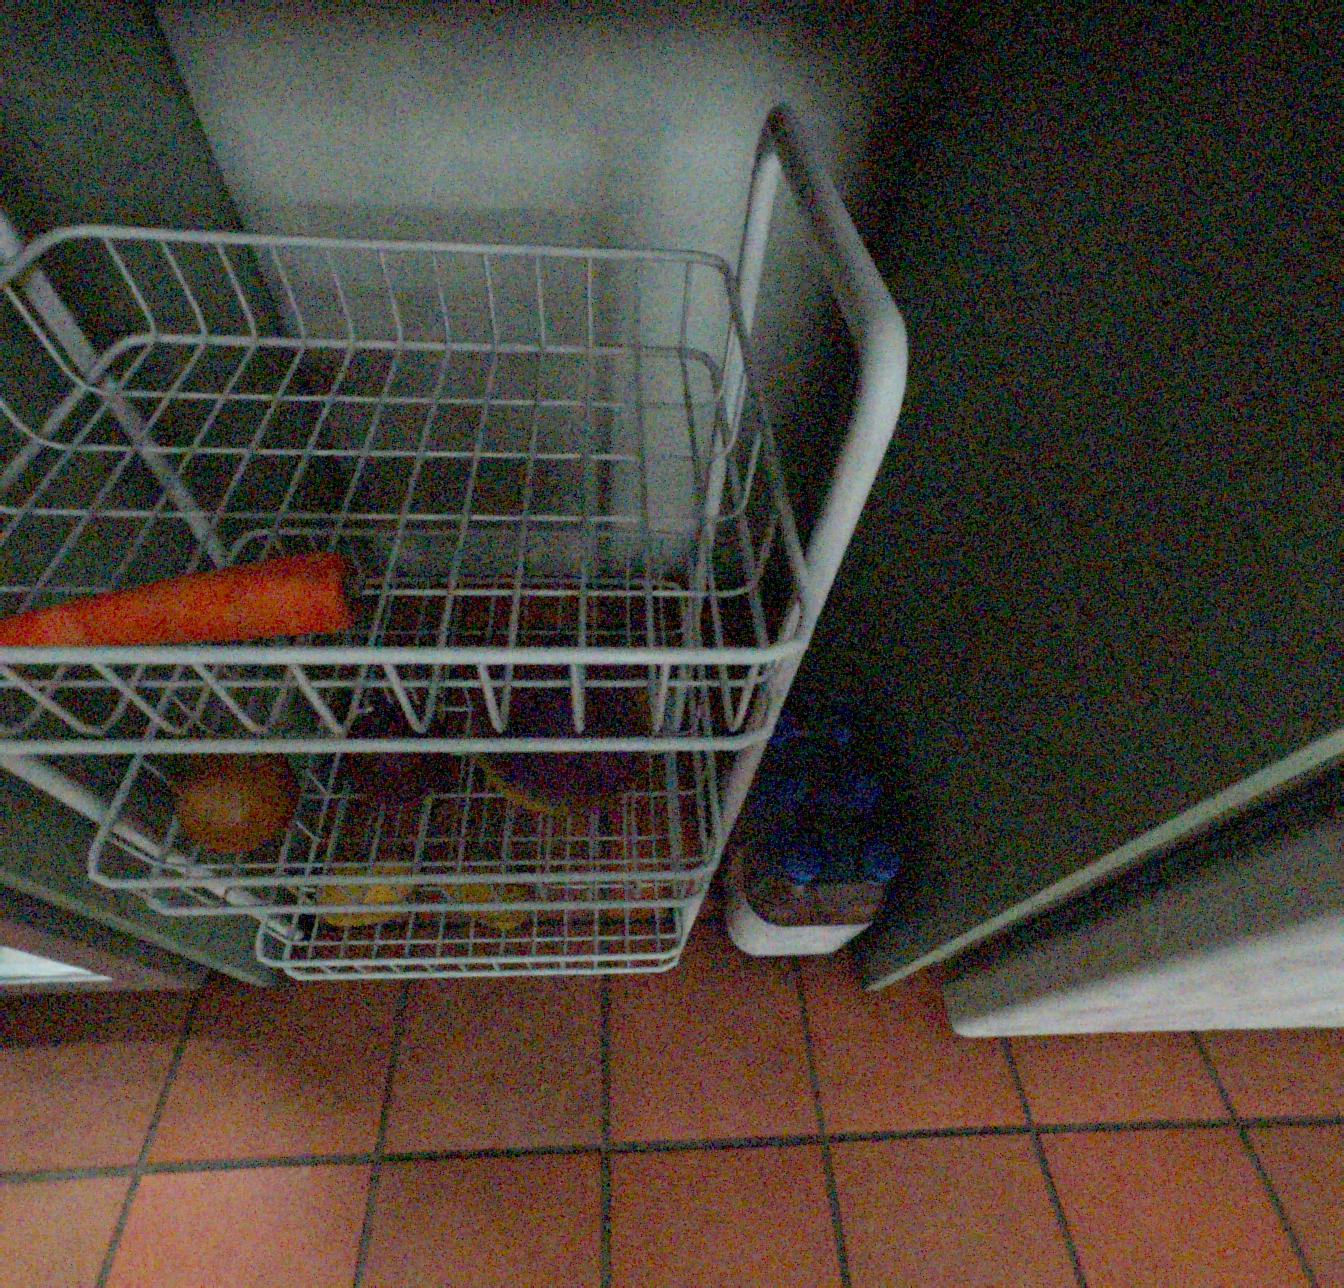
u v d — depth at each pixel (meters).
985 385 0.441
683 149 0.548
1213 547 0.276
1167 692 0.298
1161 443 0.301
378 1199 0.544
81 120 0.405
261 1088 0.585
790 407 0.750
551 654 0.203
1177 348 0.293
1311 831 0.294
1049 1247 0.550
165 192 0.480
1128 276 0.321
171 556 0.483
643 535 0.318
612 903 0.429
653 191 0.571
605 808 0.761
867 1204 0.559
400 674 0.850
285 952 0.599
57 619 0.248
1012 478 0.412
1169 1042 0.645
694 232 0.599
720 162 0.556
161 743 0.241
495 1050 0.612
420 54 0.495
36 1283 0.507
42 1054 0.592
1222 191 0.274
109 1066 0.589
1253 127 0.261
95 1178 0.545
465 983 0.643
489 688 0.218
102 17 0.423
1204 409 0.280
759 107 0.527
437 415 0.742
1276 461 0.251
